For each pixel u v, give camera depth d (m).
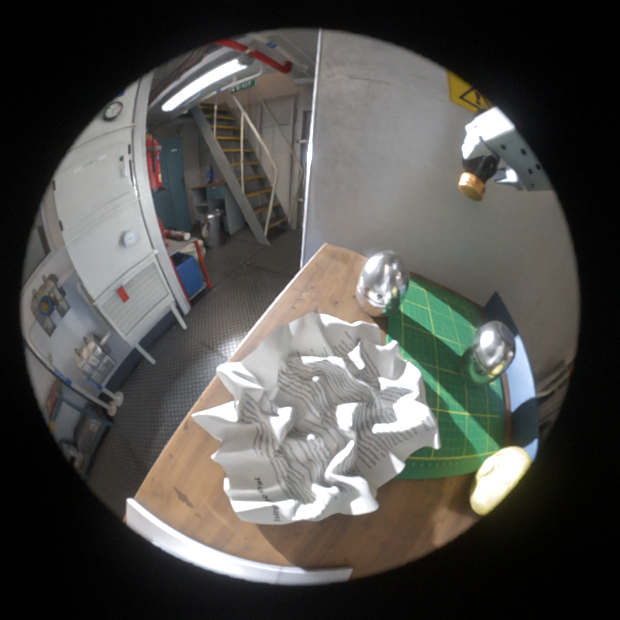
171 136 1.324
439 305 0.219
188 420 0.102
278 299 0.210
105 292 0.460
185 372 0.912
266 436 0.093
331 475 0.069
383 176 0.235
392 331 0.179
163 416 0.672
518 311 0.199
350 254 0.308
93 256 0.353
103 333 0.582
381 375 0.140
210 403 0.117
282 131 1.552
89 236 0.297
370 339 0.154
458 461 0.065
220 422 0.089
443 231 0.242
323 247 0.320
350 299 0.218
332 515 0.056
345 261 0.287
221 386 0.130
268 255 1.964
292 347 0.159
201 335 1.130
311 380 0.124
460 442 0.079
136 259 0.607
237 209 2.302
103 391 0.496
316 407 0.111
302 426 0.110
